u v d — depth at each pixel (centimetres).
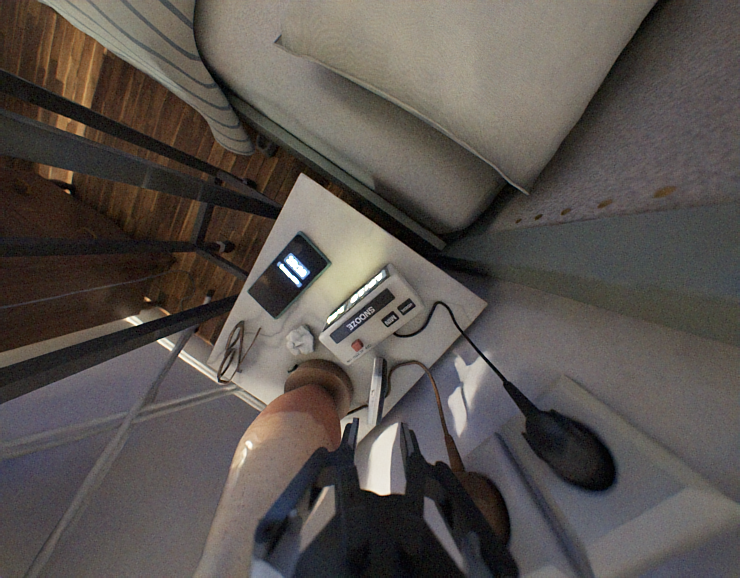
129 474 56.0
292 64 27.7
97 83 82.8
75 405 60.5
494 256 21.5
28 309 58.4
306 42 20.4
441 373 28.4
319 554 7.3
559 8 13.9
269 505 13.8
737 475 7.1
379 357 27.4
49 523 42.5
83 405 61.6
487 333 25.1
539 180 23.6
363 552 7.1
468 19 15.3
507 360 20.1
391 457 26.4
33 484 45.2
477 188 29.0
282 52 27.4
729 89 9.8
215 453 71.8
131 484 54.8
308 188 24.1
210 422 78.8
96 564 42.0
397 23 16.5
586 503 9.4
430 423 24.1
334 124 29.6
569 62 15.1
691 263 7.3
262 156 81.4
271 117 40.4
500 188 29.9
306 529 33.7
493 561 7.3
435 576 6.9
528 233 18.4
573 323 16.5
